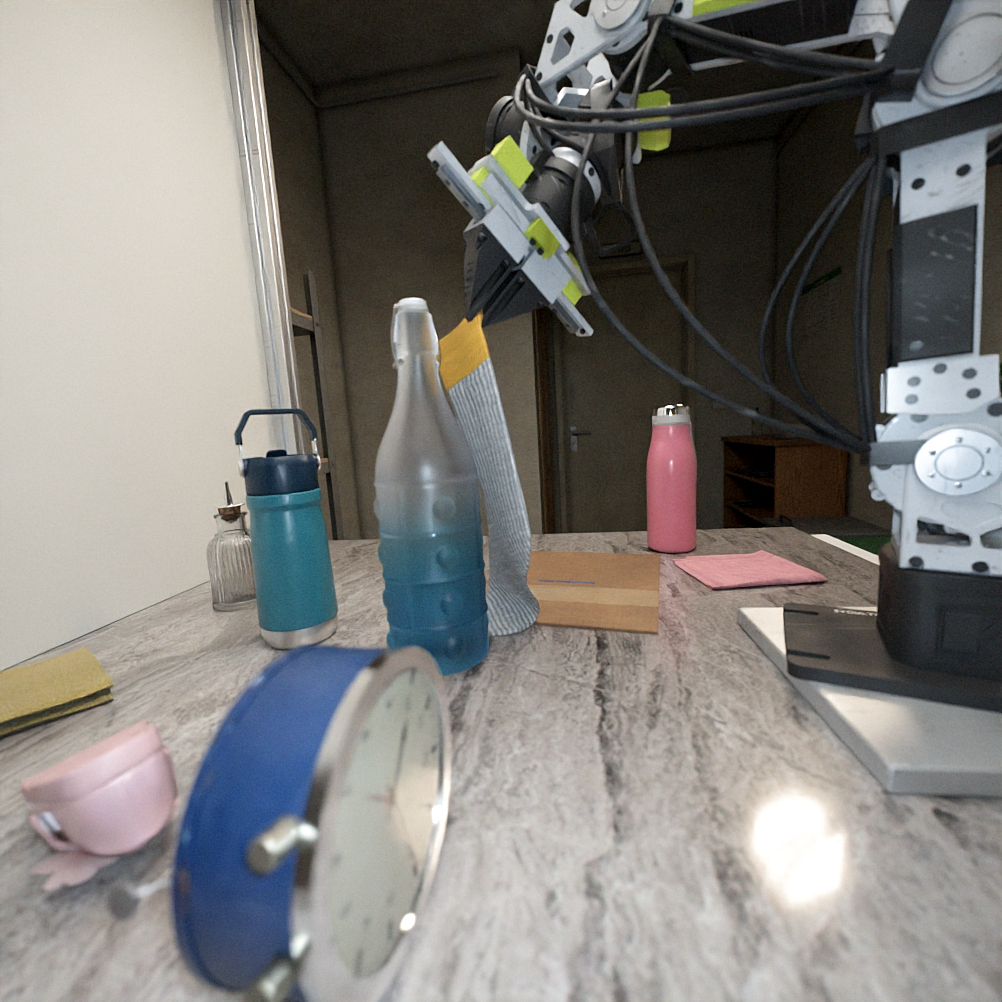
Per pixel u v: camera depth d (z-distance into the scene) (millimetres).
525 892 208
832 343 2439
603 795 259
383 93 2255
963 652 302
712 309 3181
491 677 391
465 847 232
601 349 3387
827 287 2466
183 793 280
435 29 2025
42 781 216
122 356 598
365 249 2401
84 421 547
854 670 318
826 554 668
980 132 272
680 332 3287
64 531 521
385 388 2495
